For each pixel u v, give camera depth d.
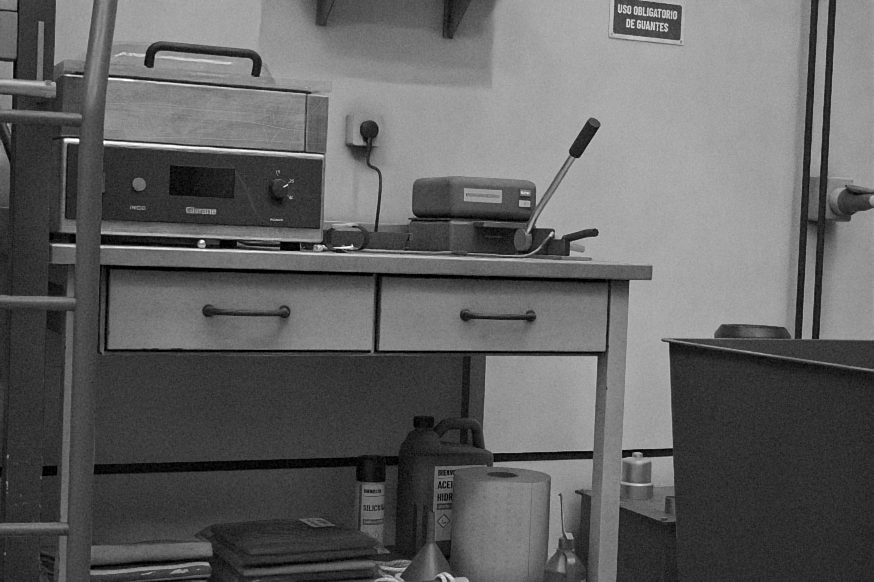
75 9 2.834
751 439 2.415
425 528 2.948
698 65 3.436
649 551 3.040
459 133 3.188
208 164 2.341
